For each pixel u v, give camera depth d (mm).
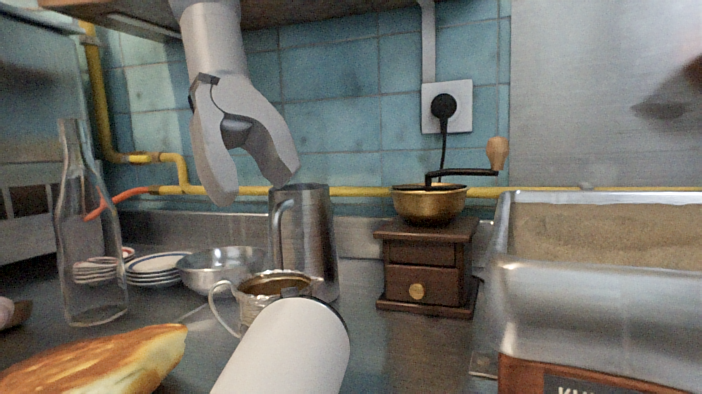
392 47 716
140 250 909
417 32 698
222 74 439
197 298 610
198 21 446
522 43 641
